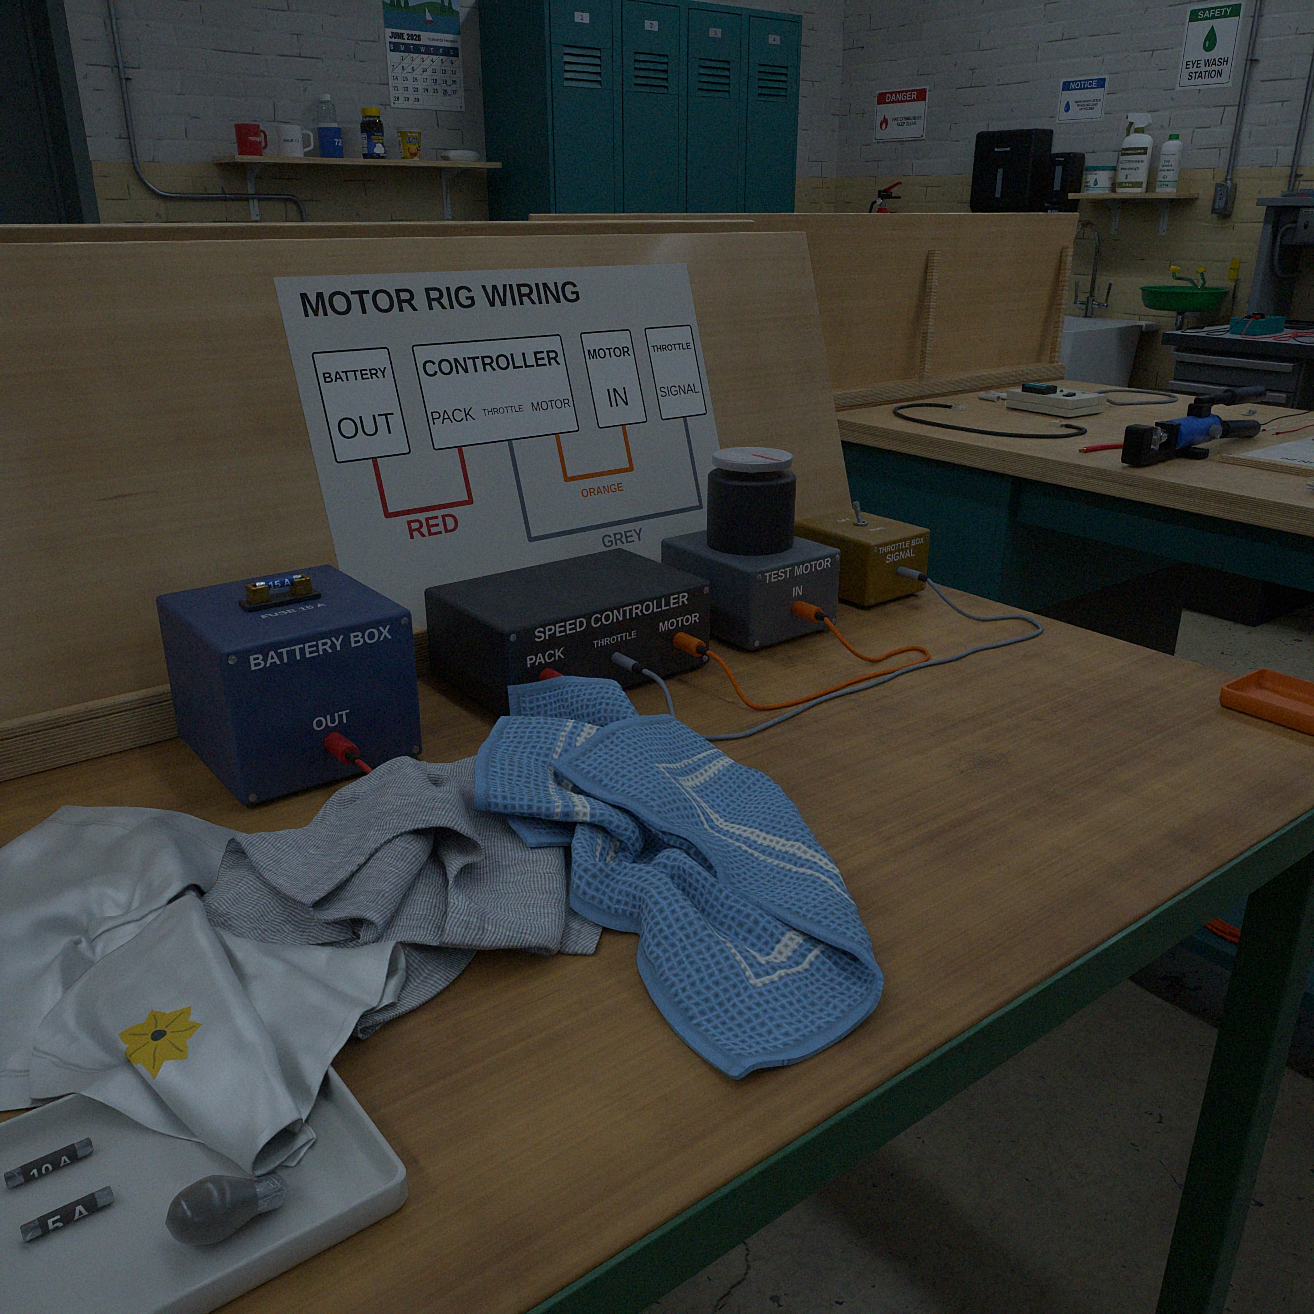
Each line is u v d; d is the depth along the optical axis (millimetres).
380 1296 416
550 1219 448
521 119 4158
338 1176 464
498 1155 478
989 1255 1493
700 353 1155
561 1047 539
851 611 1122
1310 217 3668
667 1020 554
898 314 2338
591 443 1078
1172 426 1766
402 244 970
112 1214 446
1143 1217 1549
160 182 3747
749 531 1014
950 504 2020
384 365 959
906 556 1134
